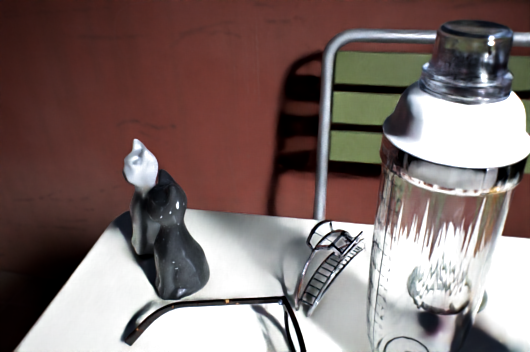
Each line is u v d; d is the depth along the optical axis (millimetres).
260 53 976
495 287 417
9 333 1310
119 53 1042
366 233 487
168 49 1013
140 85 1073
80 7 1005
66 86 1115
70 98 1130
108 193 1262
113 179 1233
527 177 995
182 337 376
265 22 941
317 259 453
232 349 365
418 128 235
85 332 382
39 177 1283
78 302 411
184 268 399
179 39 996
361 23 904
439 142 229
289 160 1093
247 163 1121
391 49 917
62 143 1206
